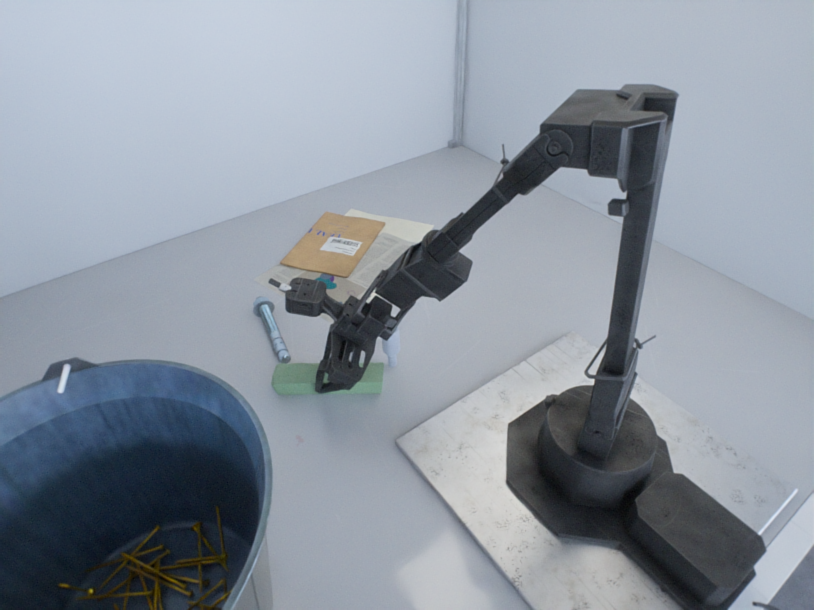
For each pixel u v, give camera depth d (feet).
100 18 2.682
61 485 1.651
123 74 2.879
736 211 2.860
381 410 2.370
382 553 1.866
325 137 3.857
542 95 3.664
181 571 1.815
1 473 1.501
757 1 2.377
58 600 1.695
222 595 1.750
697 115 2.824
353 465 2.151
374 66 3.782
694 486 1.806
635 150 1.197
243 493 1.692
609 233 3.463
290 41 3.329
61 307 3.020
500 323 2.803
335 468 2.143
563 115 1.232
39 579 1.633
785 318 2.767
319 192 4.033
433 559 1.845
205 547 1.880
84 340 2.792
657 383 2.444
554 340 2.689
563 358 2.542
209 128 3.321
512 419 2.268
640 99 1.227
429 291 1.918
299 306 2.079
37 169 2.875
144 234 3.437
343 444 2.233
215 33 3.045
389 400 2.414
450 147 4.597
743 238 2.889
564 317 2.825
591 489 1.841
